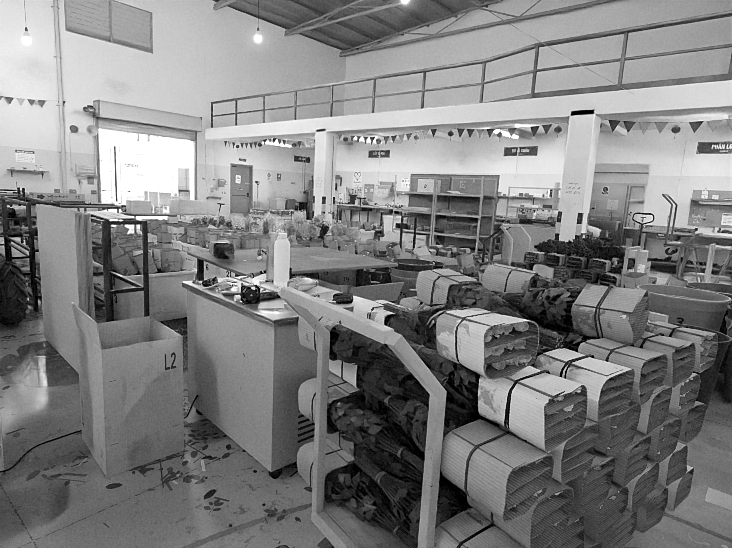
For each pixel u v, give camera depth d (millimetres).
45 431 2365
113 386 1985
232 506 1884
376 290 3131
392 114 10235
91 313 2984
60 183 13027
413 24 17712
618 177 13994
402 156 14341
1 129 11874
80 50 12928
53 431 2369
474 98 16786
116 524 1752
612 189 14129
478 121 8933
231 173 17056
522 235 9294
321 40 19232
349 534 1478
